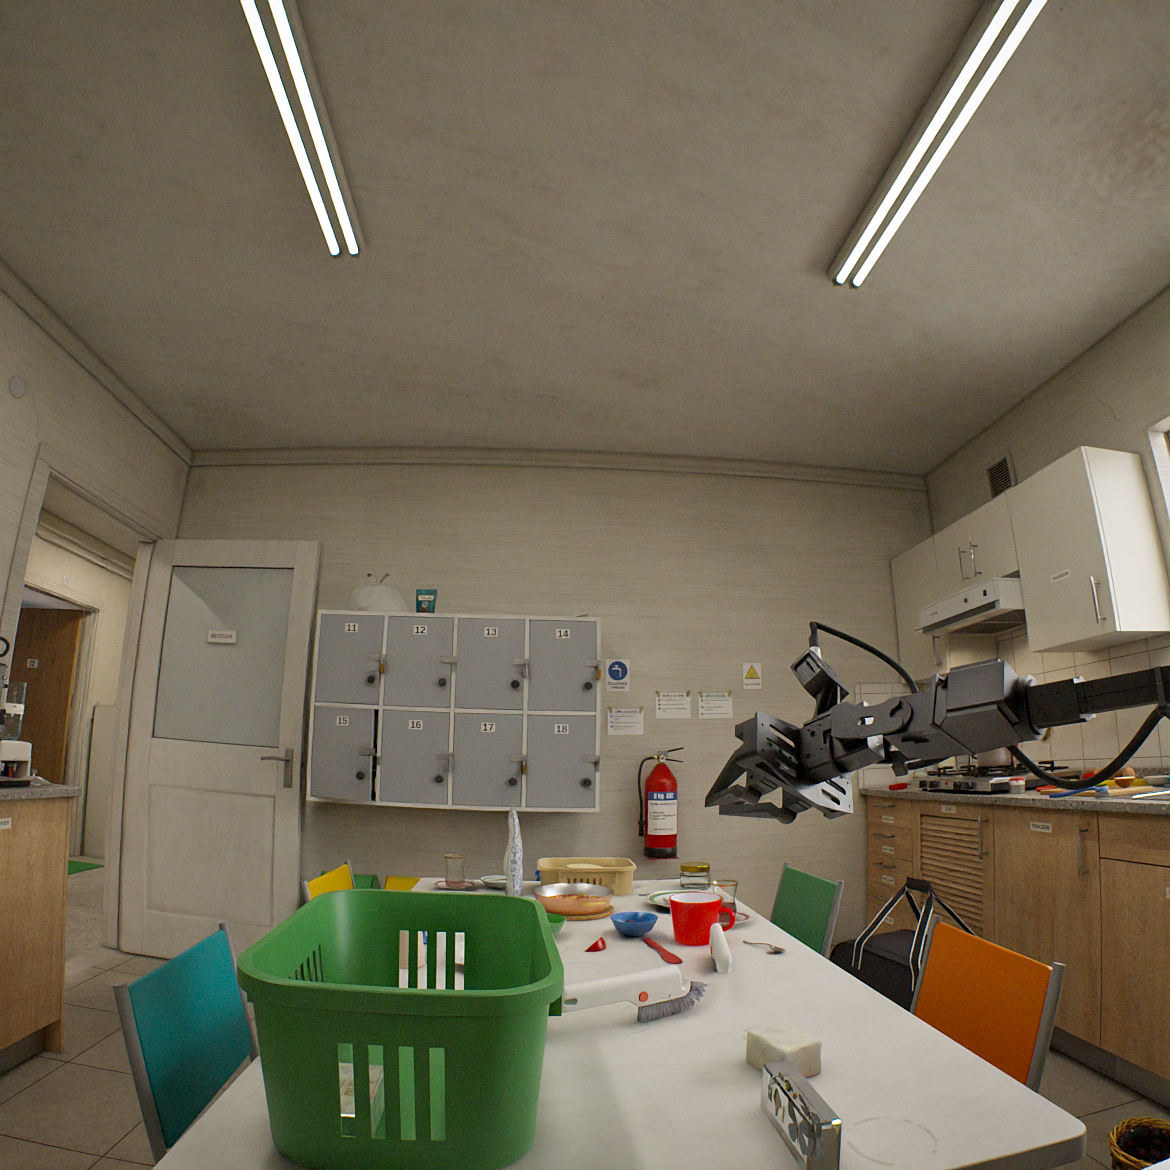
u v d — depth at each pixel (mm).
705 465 3559
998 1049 672
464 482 3455
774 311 2299
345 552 3329
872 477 3613
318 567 3302
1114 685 338
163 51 1223
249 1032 825
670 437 3355
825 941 1241
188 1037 663
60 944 1684
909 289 2091
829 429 3178
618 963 1004
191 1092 626
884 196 1648
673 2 1184
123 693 2923
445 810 3058
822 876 3069
